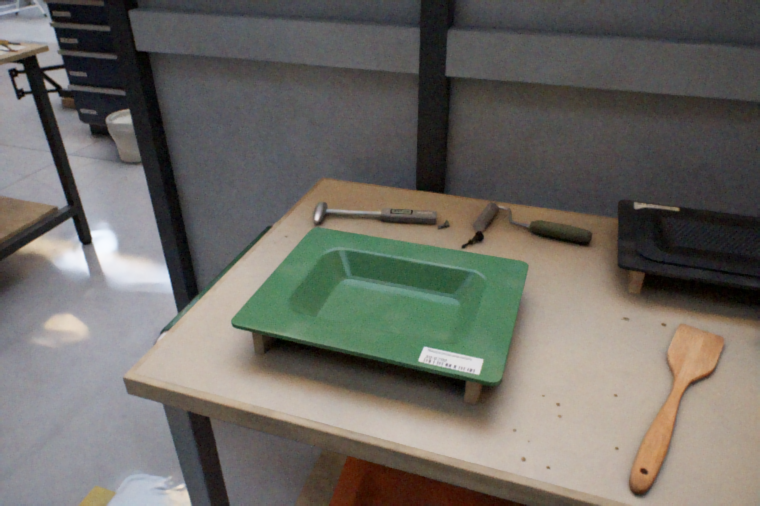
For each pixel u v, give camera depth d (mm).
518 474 610
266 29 1130
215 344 786
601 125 1059
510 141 1128
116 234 2765
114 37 1249
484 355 687
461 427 663
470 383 677
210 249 1532
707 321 818
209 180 1416
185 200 1474
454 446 641
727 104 977
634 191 1100
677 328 795
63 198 3088
